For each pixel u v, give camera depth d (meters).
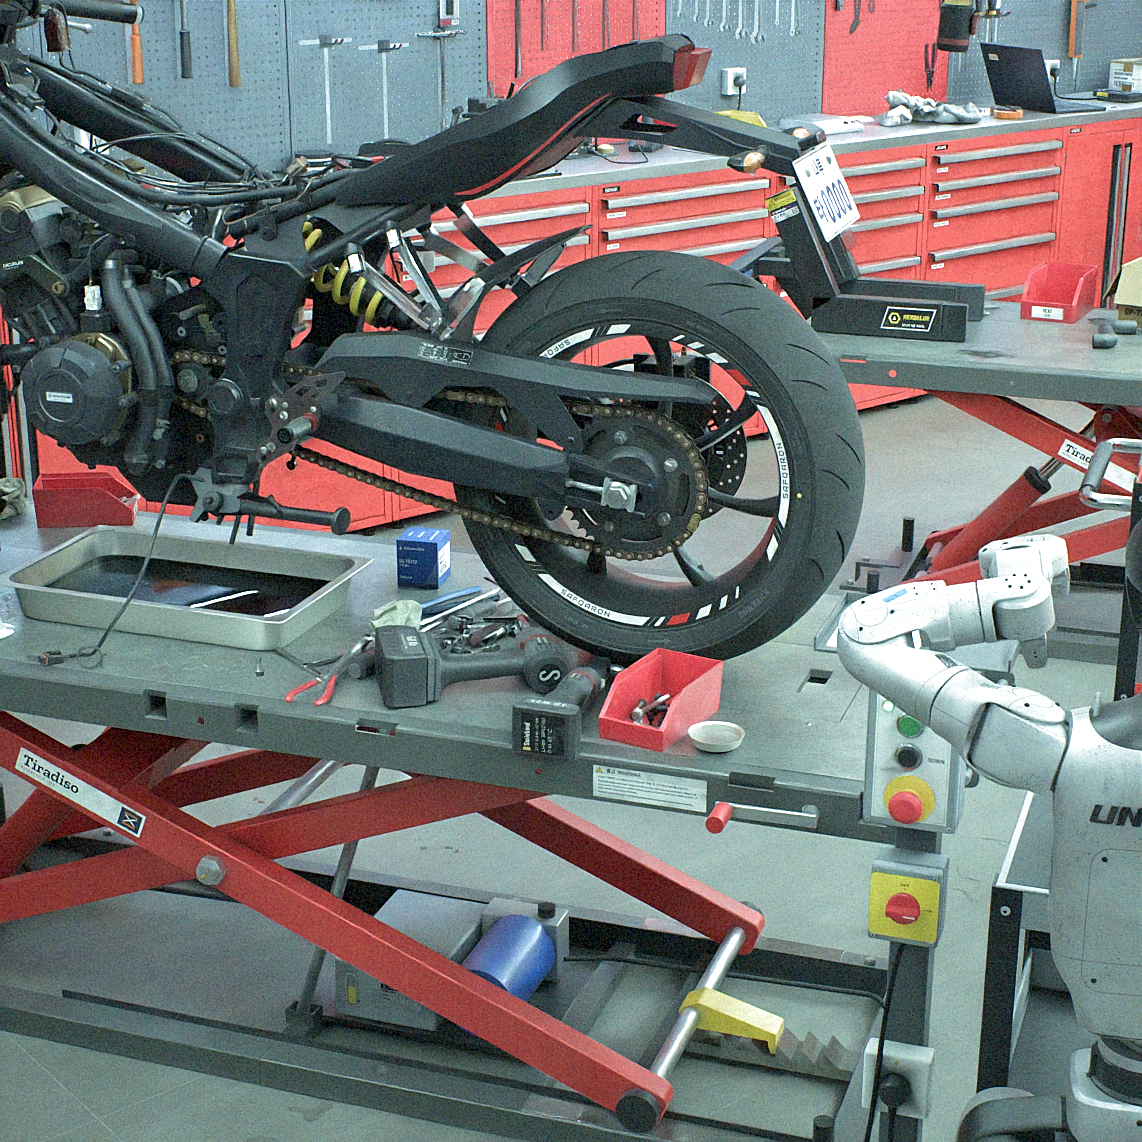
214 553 3.449
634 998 3.501
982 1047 2.123
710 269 2.861
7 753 3.244
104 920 3.759
